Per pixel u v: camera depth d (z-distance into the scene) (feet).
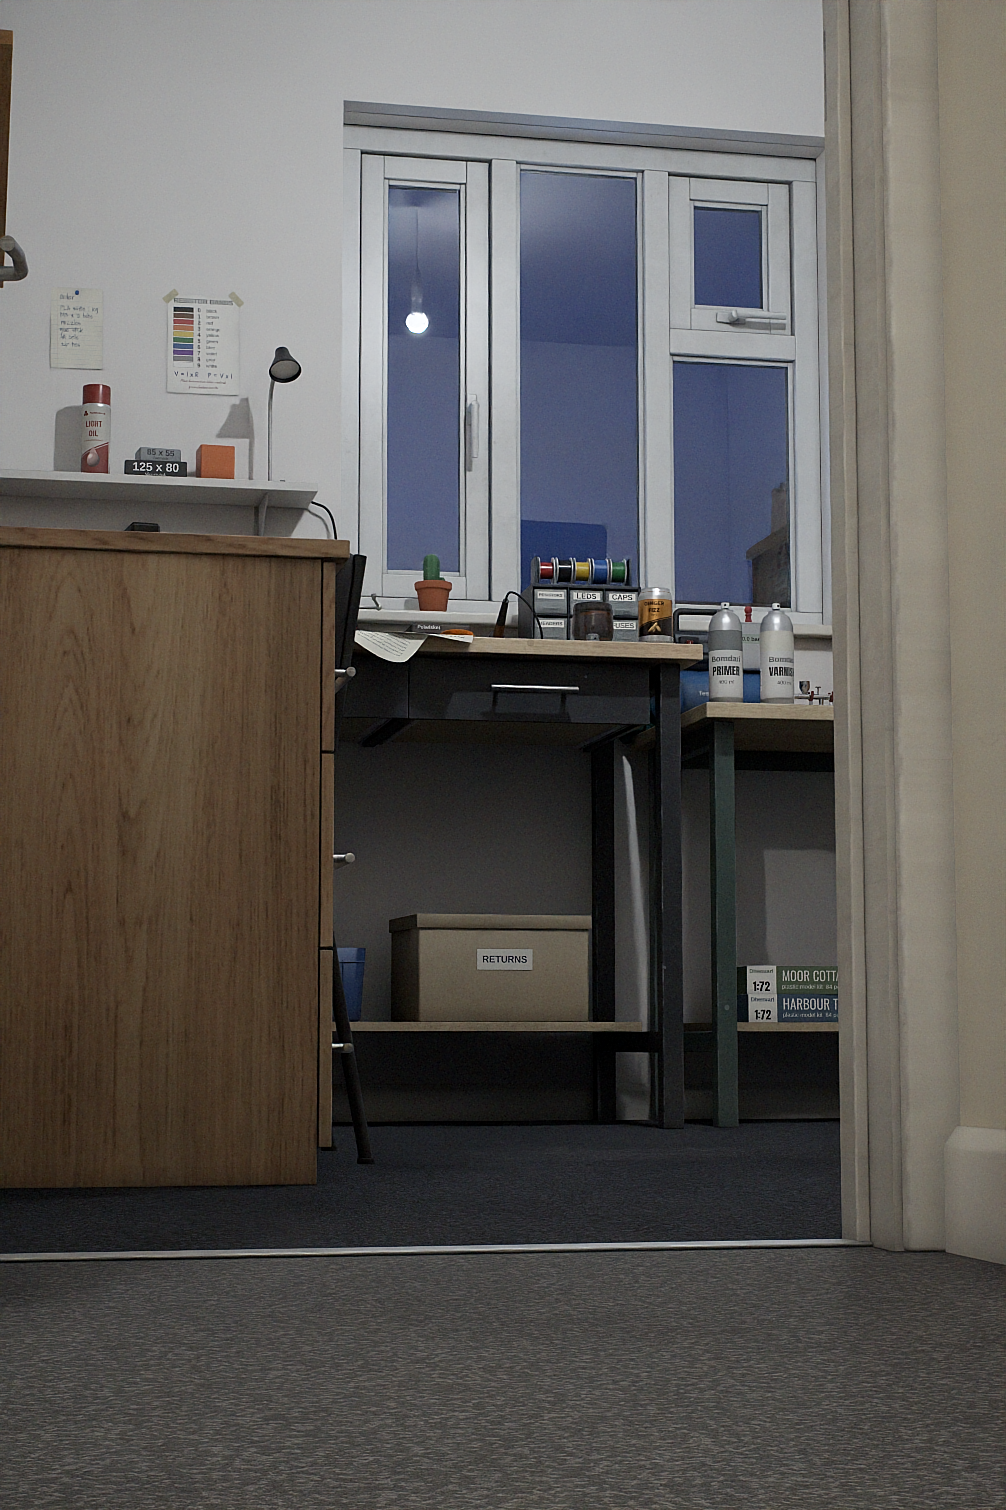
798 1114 17.406
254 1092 9.343
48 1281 5.559
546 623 16.694
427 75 17.748
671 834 15.492
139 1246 6.513
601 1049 16.900
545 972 15.983
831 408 6.961
